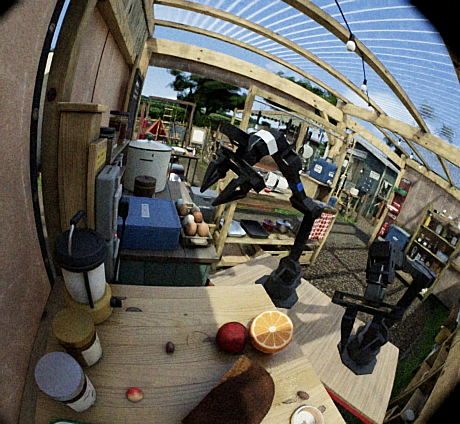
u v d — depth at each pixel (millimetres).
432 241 2355
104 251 331
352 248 3478
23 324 268
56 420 152
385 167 5572
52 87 272
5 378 157
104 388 249
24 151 269
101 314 360
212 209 1918
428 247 2343
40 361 174
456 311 1283
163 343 377
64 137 321
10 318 226
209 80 21999
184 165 6029
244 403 230
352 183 8867
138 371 303
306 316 765
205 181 478
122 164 944
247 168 443
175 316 451
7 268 240
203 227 731
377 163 5907
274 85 1765
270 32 1012
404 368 1081
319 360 563
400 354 1252
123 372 291
